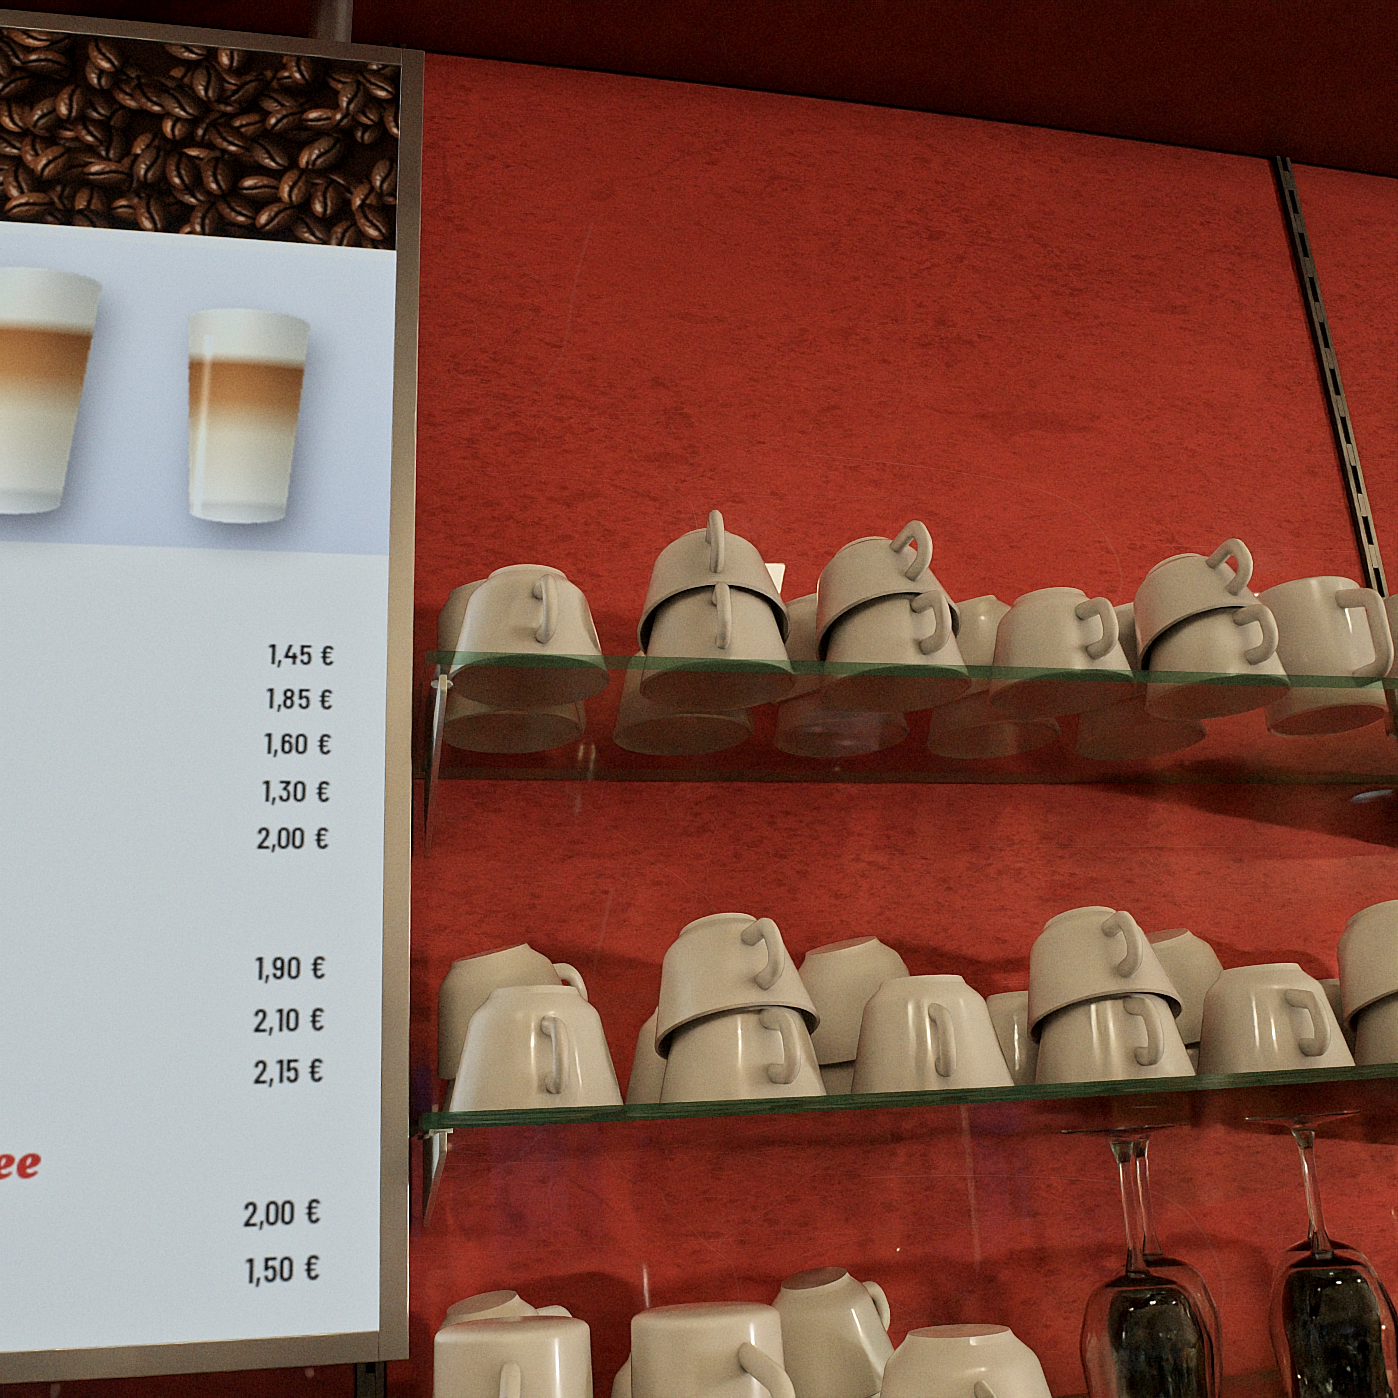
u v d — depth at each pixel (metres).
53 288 0.884
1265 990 0.829
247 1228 0.743
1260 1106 1.044
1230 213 1.321
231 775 0.815
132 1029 0.761
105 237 0.903
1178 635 0.907
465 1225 0.896
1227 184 1.332
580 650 0.791
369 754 0.837
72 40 0.943
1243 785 1.127
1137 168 1.311
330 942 0.799
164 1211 0.736
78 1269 0.718
